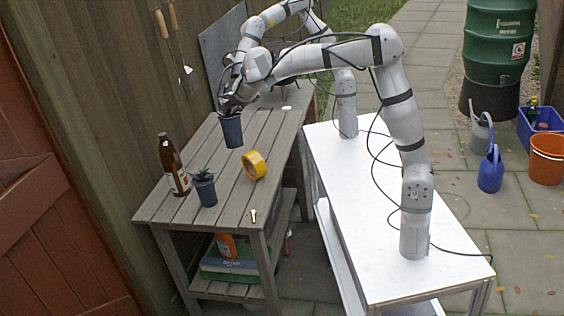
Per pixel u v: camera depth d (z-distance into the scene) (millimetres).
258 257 1527
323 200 2327
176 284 1770
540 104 3183
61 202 1266
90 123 1333
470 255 1208
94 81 1348
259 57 967
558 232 2020
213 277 1827
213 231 1504
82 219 1362
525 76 3666
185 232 2006
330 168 1726
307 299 1935
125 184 1520
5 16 996
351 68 4411
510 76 2773
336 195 1566
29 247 1135
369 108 3539
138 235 1564
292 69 958
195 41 2082
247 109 2714
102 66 1375
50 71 1119
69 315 1286
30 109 1141
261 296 1703
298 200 2330
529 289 1767
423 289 1138
